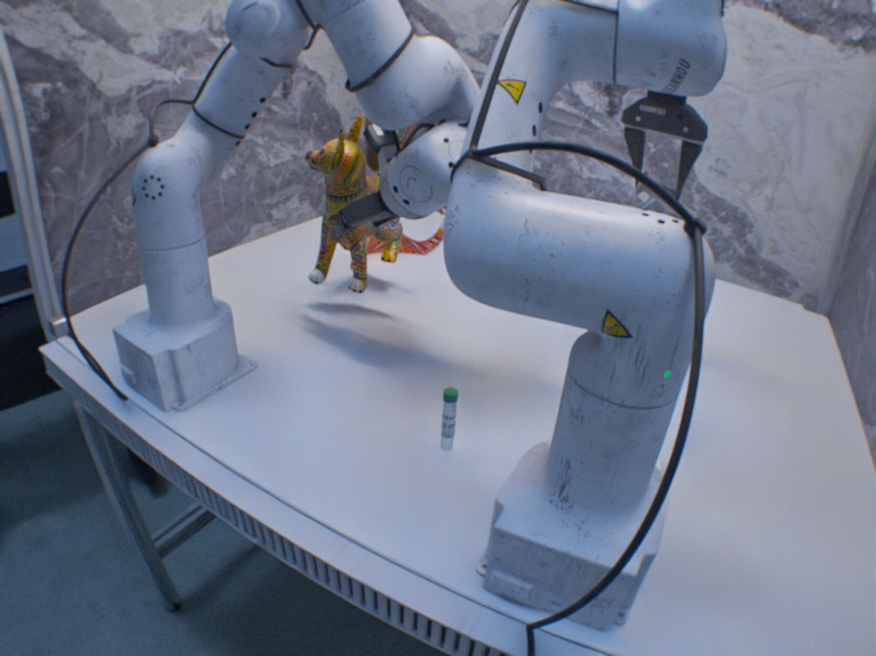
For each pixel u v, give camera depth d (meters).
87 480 1.375
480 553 0.422
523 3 0.339
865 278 0.710
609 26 0.334
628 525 0.355
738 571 0.393
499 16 1.046
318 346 0.711
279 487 0.475
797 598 0.358
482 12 1.060
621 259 0.285
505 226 0.306
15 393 1.056
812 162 0.841
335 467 0.507
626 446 0.329
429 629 0.383
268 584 1.166
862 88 0.742
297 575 1.203
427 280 0.930
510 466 0.522
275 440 0.535
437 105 0.524
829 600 0.353
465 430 0.570
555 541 0.343
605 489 0.348
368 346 0.718
